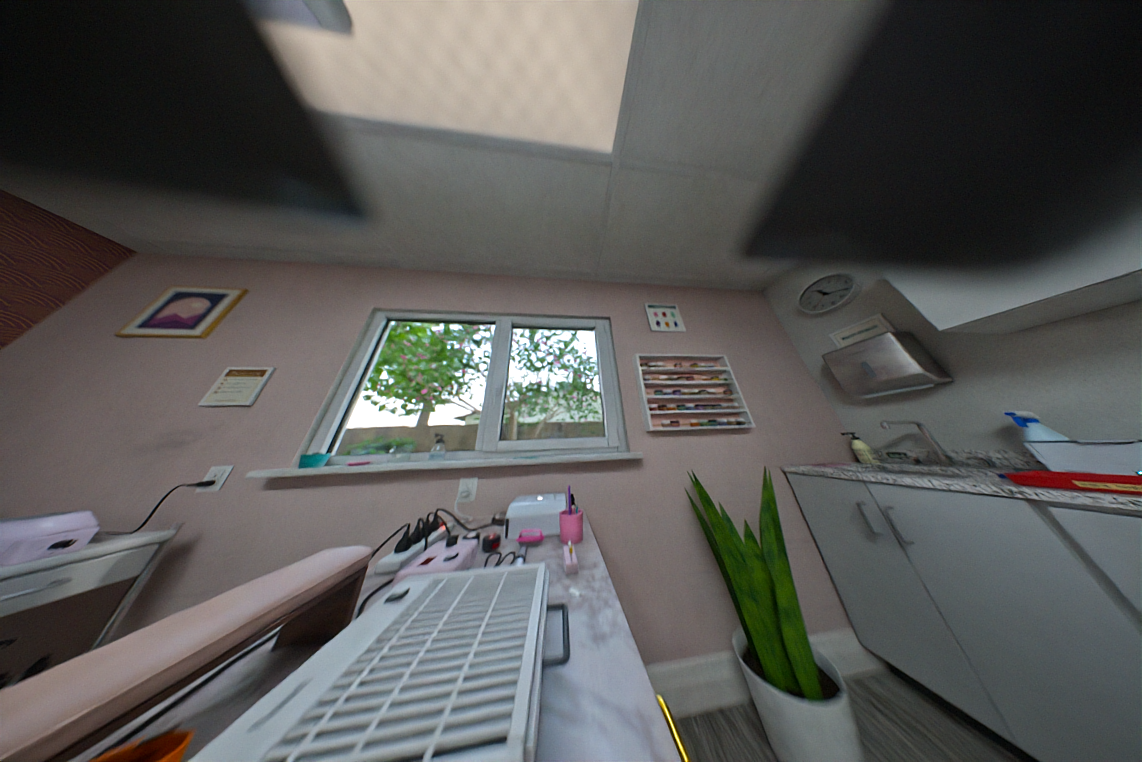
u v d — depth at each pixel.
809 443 1.188
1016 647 0.532
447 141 0.847
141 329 1.025
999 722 0.553
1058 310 0.654
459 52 0.656
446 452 0.983
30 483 0.754
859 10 0.616
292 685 0.187
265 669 0.264
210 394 0.934
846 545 0.847
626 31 0.633
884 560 0.748
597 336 1.366
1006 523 0.543
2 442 0.794
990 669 0.564
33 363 0.921
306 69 0.674
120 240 1.162
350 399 1.064
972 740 0.602
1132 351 0.626
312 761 0.140
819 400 1.331
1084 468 0.560
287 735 0.154
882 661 0.797
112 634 0.632
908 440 1.029
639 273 1.540
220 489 0.807
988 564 0.566
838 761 0.510
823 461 1.149
